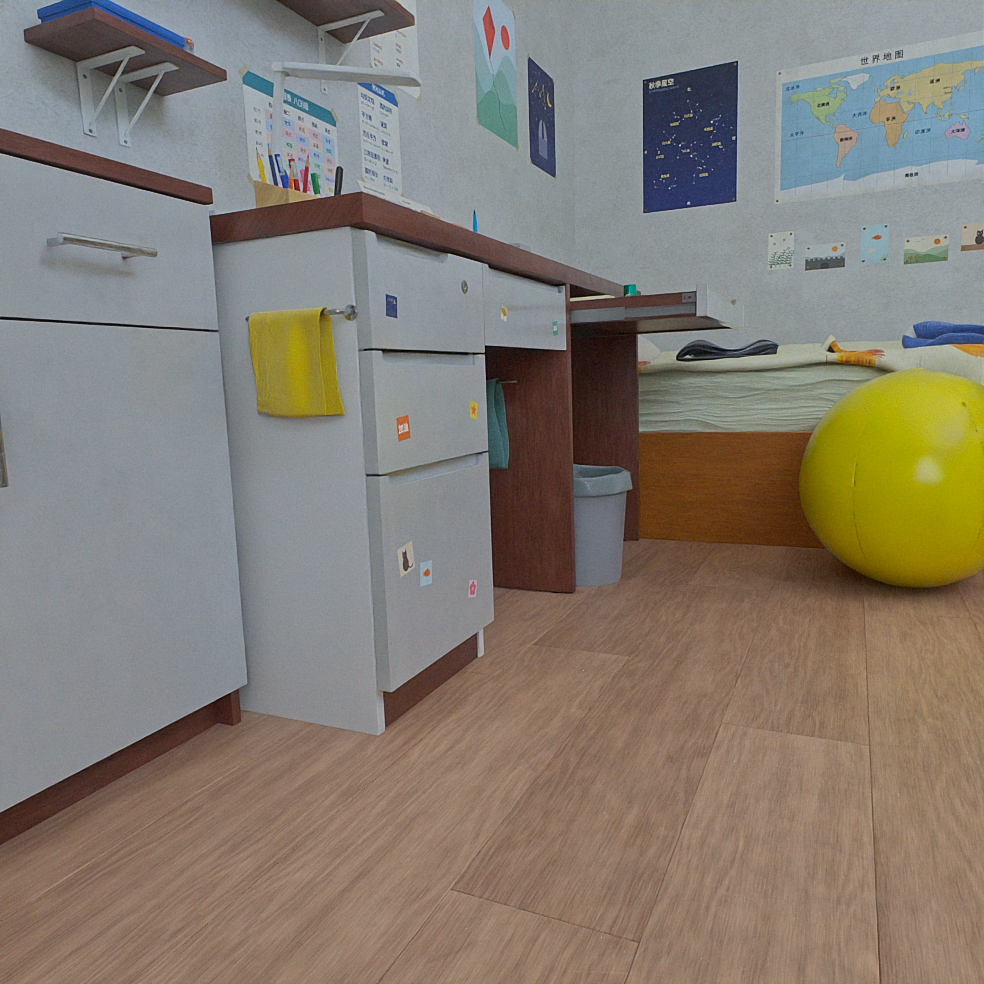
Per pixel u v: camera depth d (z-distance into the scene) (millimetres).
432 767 1018
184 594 1045
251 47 1664
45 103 1250
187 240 1035
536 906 744
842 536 1696
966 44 2877
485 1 2678
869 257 3102
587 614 1652
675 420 2338
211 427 1081
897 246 3058
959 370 1982
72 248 884
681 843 835
